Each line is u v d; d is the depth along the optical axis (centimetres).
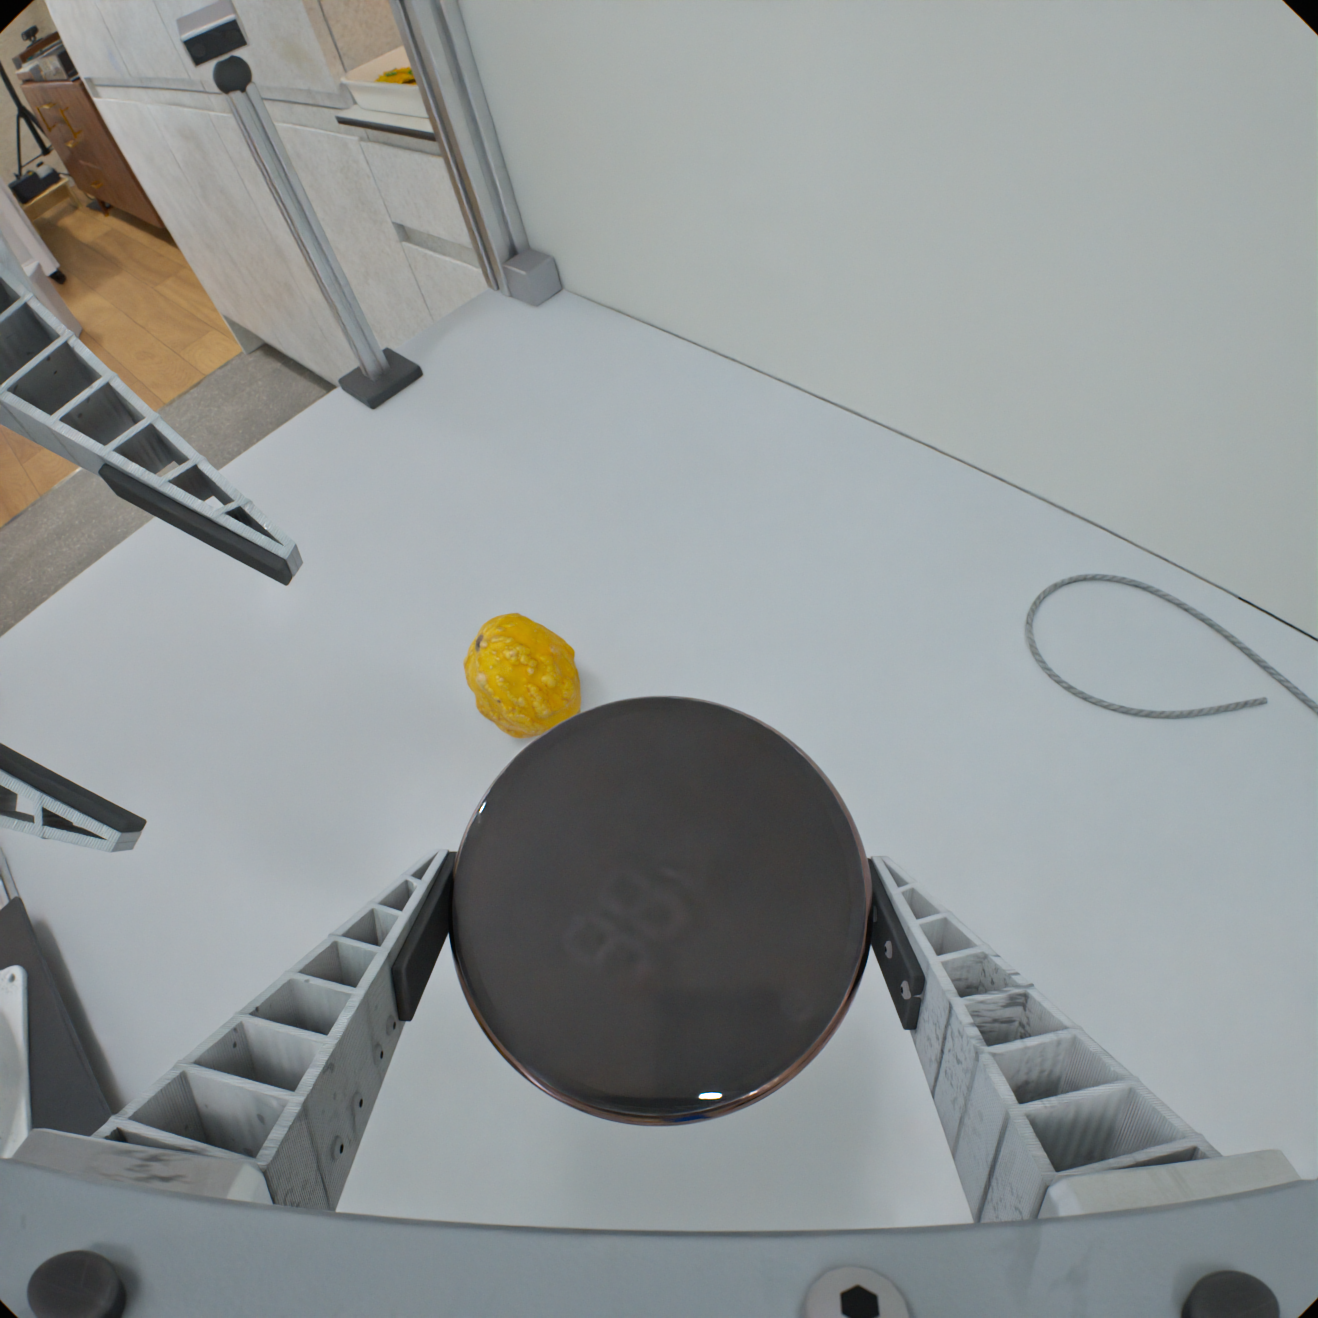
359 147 104.7
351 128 105.5
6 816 9.9
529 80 58.0
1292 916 34.2
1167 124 30.6
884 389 54.8
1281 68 25.2
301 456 67.2
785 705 45.4
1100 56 30.6
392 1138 35.6
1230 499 40.8
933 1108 32.8
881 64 38.3
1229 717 40.4
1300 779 37.7
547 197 67.3
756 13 41.0
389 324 142.6
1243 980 33.2
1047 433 47.3
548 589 53.6
